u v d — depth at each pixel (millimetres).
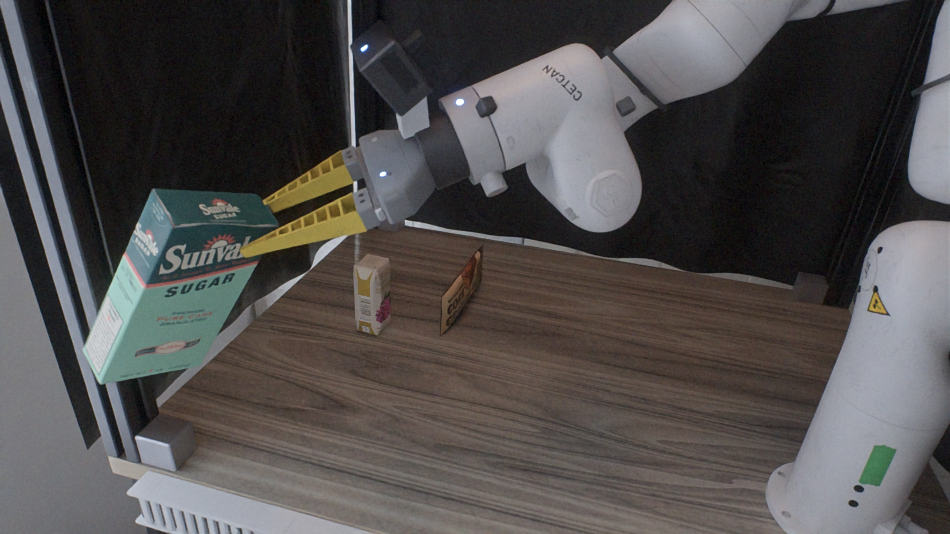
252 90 773
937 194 472
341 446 653
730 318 935
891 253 468
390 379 757
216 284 495
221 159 760
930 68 481
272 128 828
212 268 479
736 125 941
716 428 714
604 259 1087
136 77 604
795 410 751
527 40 978
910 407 488
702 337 884
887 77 870
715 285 1027
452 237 1129
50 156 463
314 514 576
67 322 543
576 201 505
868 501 537
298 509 579
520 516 587
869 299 490
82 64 526
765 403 760
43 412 962
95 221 514
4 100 450
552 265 1054
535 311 919
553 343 847
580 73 477
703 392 772
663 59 526
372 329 829
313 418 688
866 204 903
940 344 462
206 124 720
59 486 1016
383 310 826
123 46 581
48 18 438
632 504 608
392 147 503
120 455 619
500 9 963
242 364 764
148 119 628
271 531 558
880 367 492
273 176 854
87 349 500
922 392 479
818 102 918
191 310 496
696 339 878
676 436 698
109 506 1141
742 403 757
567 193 505
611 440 686
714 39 481
